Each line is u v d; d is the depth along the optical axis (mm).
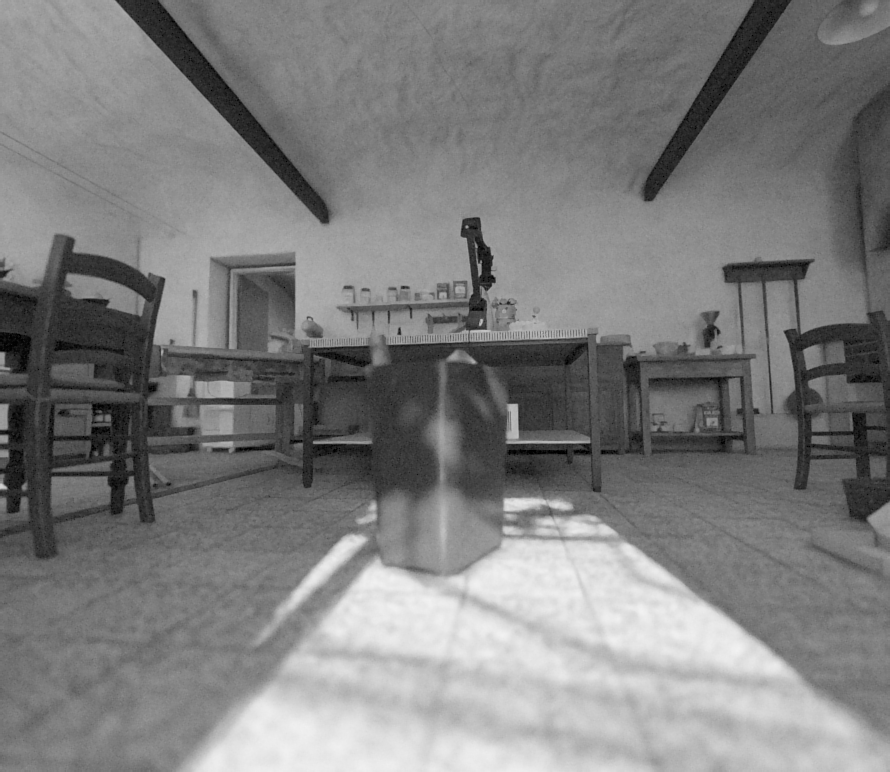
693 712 573
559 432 2925
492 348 2585
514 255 4425
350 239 4663
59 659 718
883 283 3813
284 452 3505
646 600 908
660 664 681
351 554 1224
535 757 503
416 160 4218
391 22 2773
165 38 2359
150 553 1258
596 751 510
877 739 523
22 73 3122
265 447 5013
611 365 3722
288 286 8132
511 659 700
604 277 4296
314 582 1027
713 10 2565
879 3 1712
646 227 4277
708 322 3978
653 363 3736
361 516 1666
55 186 4036
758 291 4107
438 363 1038
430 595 946
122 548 1308
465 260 4485
